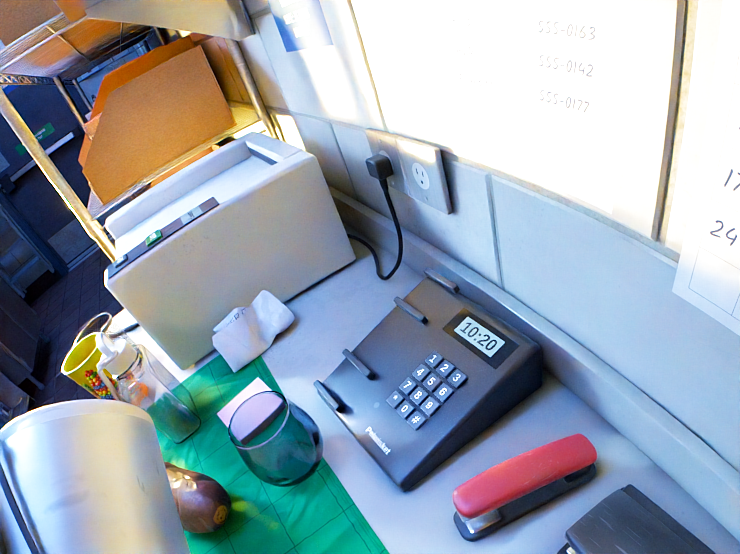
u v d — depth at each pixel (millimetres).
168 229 476
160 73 557
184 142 691
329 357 574
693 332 304
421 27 284
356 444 495
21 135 442
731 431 332
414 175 459
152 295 502
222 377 594
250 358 587
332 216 592
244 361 583
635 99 206
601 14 173
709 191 212
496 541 416
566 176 298
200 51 571
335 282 661
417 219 562
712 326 284
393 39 321
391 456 452
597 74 209
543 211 354
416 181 466
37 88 1805
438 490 451
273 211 532
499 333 449
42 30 367
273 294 626
